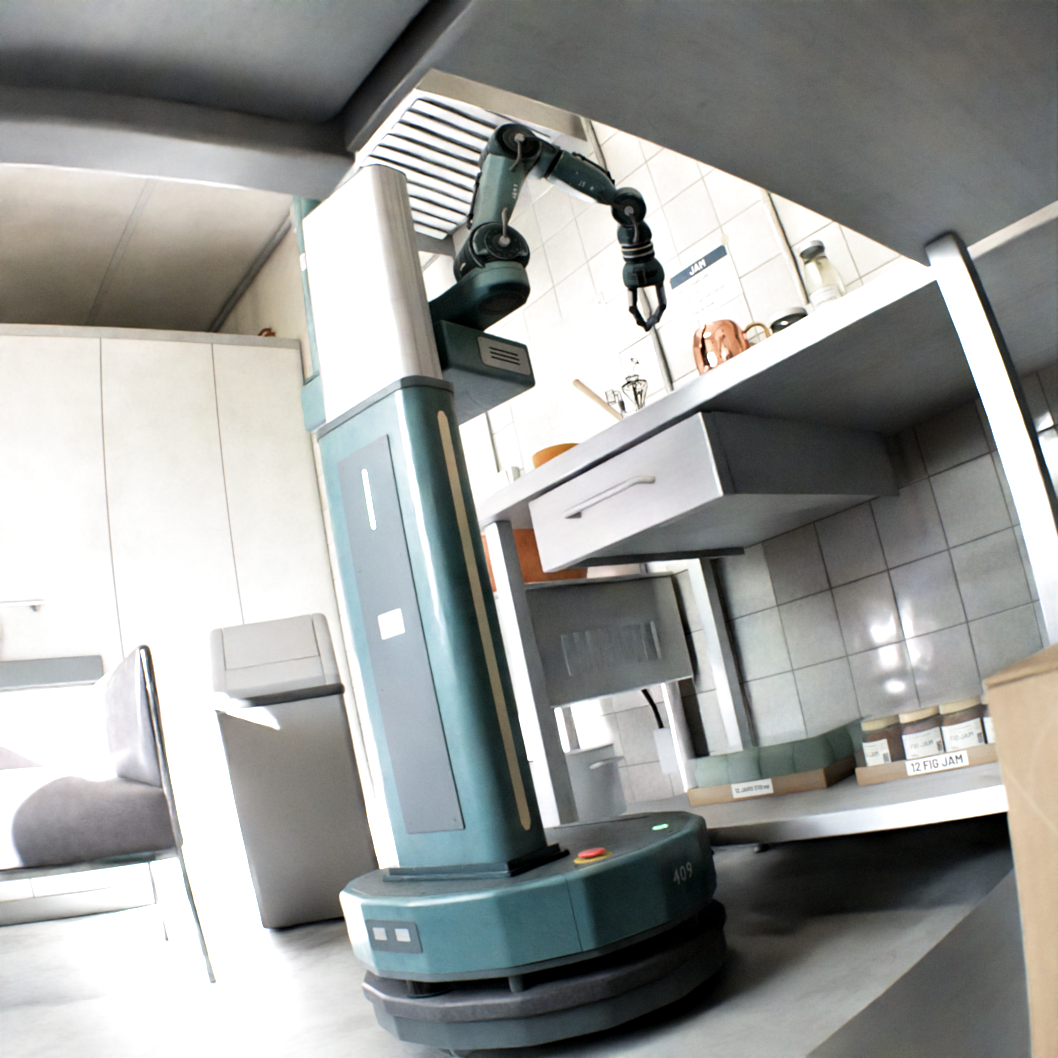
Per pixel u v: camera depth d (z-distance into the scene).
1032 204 0.806
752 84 0.570
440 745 1.097
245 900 2.671
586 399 2.458
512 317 2.704
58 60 0.272
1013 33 0.517
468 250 1.293
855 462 1.569
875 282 1.046
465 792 1.071
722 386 1.251
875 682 1.785
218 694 2.169
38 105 0.281
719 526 1.624
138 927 2.285
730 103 0.591
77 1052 1.071
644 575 2.131
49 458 3.015
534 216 2.609
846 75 0.568
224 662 2.267
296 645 2.339
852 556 1.830
